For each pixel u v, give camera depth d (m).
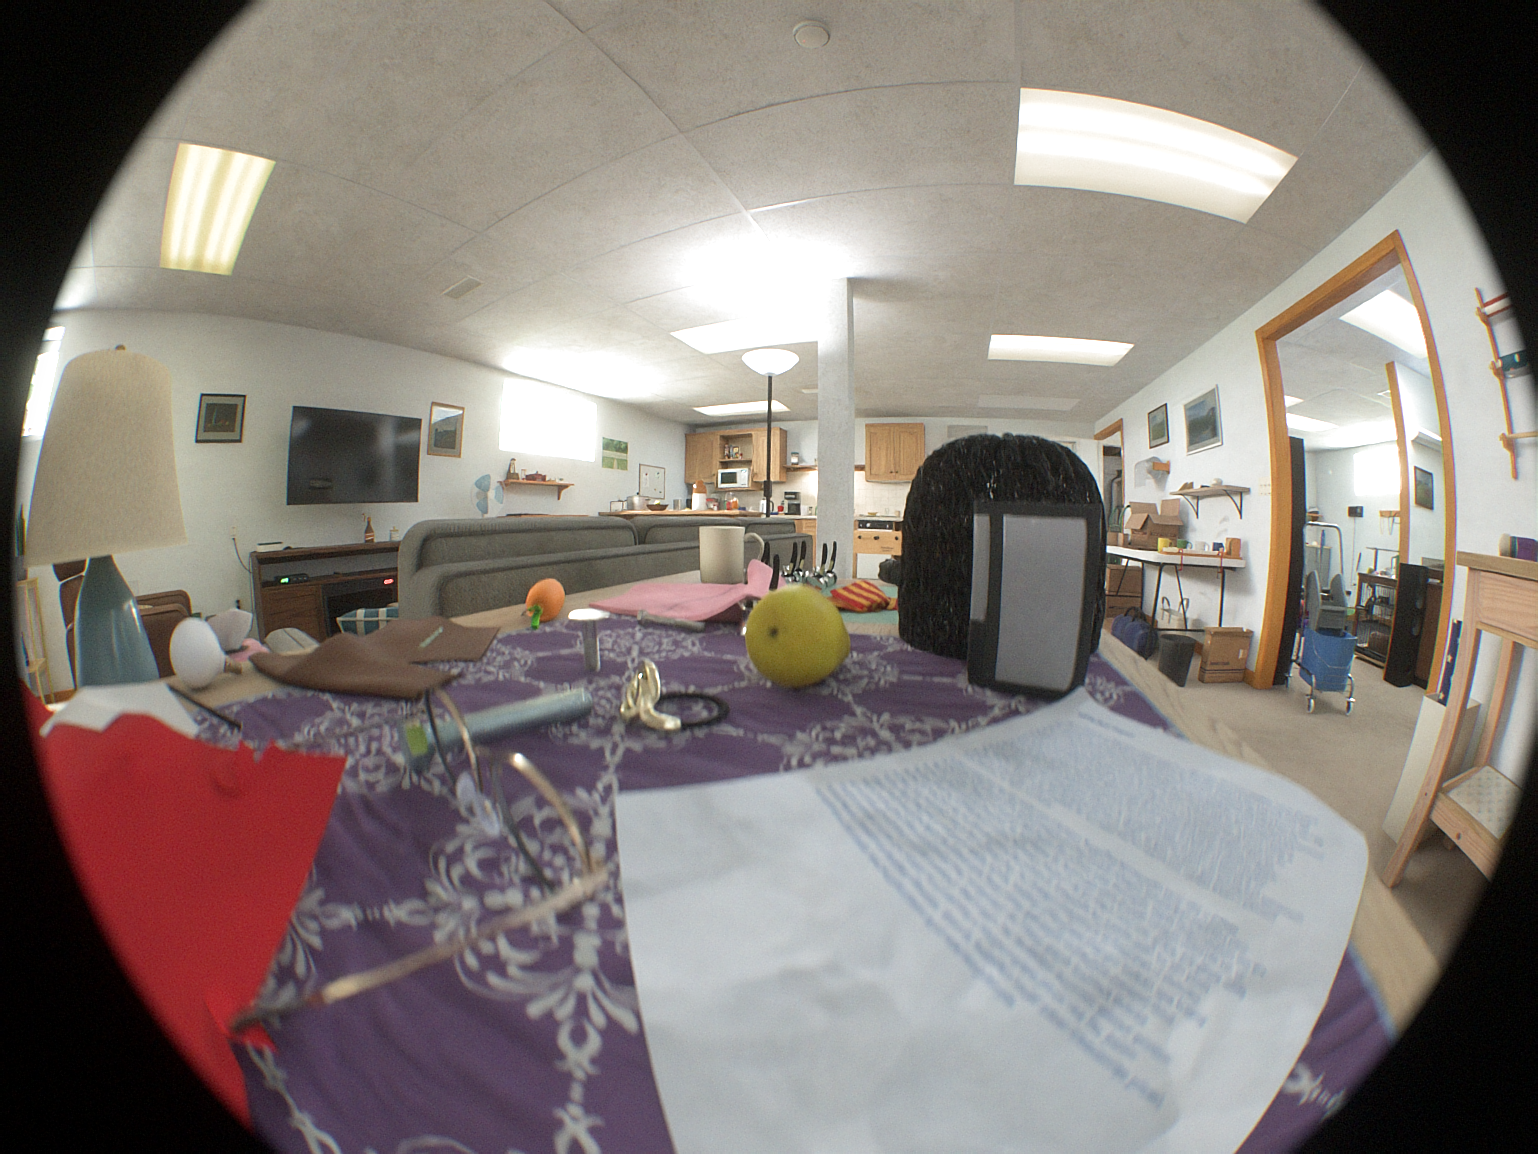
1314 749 1.042
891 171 1.487
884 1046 0.067
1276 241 0.992
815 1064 0.063
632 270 2.355
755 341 3.653
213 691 0.156
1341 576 1.388
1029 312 2.659
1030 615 0.276
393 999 0.053
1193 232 1.280
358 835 0.107
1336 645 1.263
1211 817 0.119
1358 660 1.752
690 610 0.536
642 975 0.087
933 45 0.780
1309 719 1.286
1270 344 1.576
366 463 2.419
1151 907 0.090
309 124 0.496
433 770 0.165
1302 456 1.624
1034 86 0.845
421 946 0.074
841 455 2.619
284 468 1.983
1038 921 0.099
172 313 0.753
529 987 0.075
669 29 0.743
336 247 1.294
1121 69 0.616
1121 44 0.513
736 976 0.090
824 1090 0.056
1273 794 0.116
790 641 0.284
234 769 0.077
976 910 0.109
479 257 1.892
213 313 1.099
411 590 0.543
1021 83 0.850
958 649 0.368
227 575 1.584
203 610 1.384
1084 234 1.639
